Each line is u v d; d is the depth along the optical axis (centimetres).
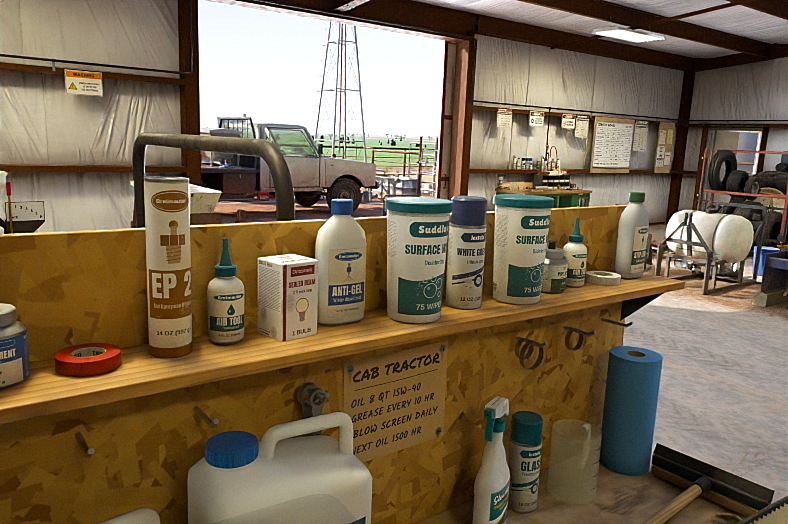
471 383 131.7
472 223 112.3
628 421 148.6
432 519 129.9
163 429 93.7
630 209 145.9
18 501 83.6
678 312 667.3
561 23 1036.3
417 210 100.2
